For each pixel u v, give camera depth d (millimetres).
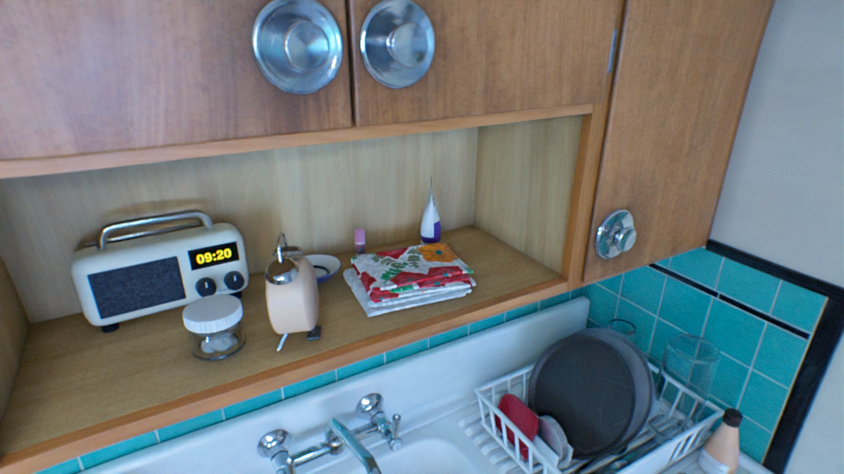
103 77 417
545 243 897
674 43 755
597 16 660
